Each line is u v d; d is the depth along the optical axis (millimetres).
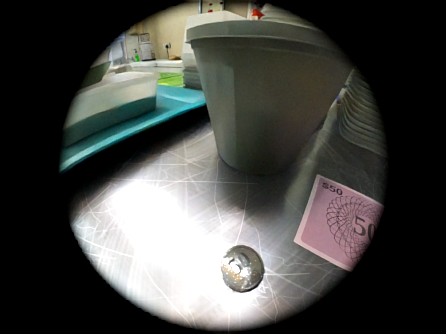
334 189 113
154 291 60
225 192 109
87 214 88
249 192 110
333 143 174
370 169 136
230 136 105
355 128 172
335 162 143
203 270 69
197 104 195
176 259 73
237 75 70
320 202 103
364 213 94
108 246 74
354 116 171
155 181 116
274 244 81
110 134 161
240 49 61
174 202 101
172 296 59
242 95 77
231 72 71
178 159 139
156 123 149
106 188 107
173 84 406
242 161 118
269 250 78
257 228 88
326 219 92
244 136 98
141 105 200
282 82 66
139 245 77
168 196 105
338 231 84
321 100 75
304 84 66
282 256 75
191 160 138
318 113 84
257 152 105
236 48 61
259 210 98
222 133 110
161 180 117
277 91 70
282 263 72
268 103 76
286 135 91
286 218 94
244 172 127
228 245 80
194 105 191
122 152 146
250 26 50
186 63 254
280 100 73
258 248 79
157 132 181
